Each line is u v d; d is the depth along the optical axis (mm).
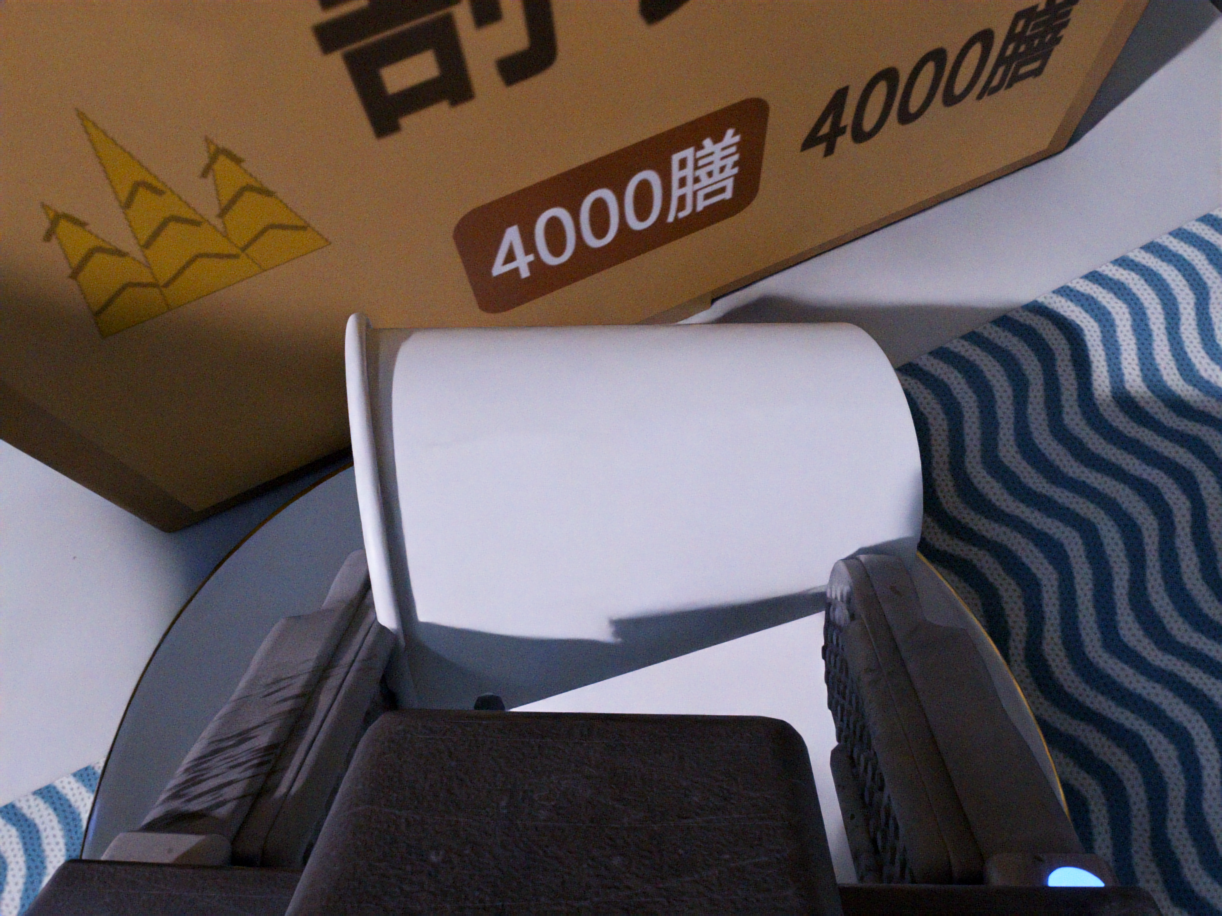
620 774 62
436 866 55
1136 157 342
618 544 150
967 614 264
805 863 55
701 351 166
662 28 202
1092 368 312
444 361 155
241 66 166
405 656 141
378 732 66
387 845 56
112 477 262
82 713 289
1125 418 305
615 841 56
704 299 321
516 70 194
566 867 54
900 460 164
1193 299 319
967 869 95
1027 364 313
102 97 159
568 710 274
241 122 176
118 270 195
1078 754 269
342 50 172
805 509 159
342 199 205
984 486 299
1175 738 269
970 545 293
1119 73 356
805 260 333
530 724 66
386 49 176
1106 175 340
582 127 218
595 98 212
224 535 308
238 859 97
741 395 160
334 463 315
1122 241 330
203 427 257
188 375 235
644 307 305
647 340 168
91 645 297
